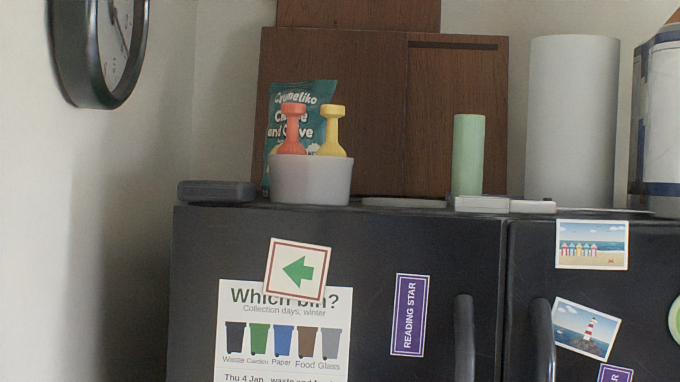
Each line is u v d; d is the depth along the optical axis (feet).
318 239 3.448
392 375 3.446
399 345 3.435
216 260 3.462
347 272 3.446
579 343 3.410
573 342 3.410
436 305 3.437
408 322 3.433
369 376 3.449
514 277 3.426
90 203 3.781
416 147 5.419
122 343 4.383
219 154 5.862
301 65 5.442
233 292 3.458
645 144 3.963
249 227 3.456
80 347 3.730
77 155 3.585
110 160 4.046
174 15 5.209
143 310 4.775
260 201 3.935
